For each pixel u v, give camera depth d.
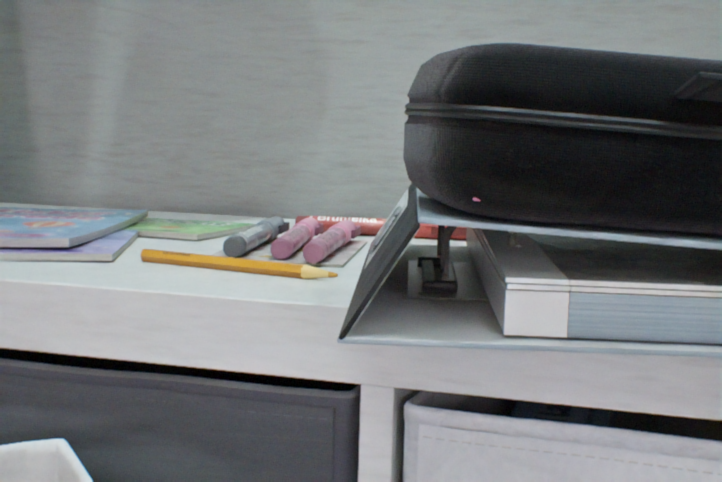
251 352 0.508
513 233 0.518
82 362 0.881
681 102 0.394
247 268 0.586
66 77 0.984
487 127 0.394
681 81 0.396
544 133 0.390
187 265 0.606
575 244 0.534
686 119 0.396
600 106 0.391
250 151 0.939
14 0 0.992
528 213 0.402
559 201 0.397
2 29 0.999
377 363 0.491
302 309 0.499
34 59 0.992
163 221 0.811
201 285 0.540
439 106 0.409
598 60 0.396
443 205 0.467
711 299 0.409
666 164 0.396
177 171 0.961
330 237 0.648
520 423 0.472
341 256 0.651
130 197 0.977
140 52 0.960
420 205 0.457
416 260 0.640
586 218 0.405
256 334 0.507
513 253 0.490
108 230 0.708
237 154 0.943
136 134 0.969
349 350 0.494
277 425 0.513
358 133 0.909
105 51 0.970
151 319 0.522
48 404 0.547
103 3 0.966
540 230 0.401
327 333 0.496
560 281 0.411
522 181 0.393
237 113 0.939
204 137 0.950
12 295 0.544
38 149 1.000
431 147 0.418
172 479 0.526
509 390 0.474
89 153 0.985
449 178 0.407
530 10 0.857
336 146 0.915
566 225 0.418
